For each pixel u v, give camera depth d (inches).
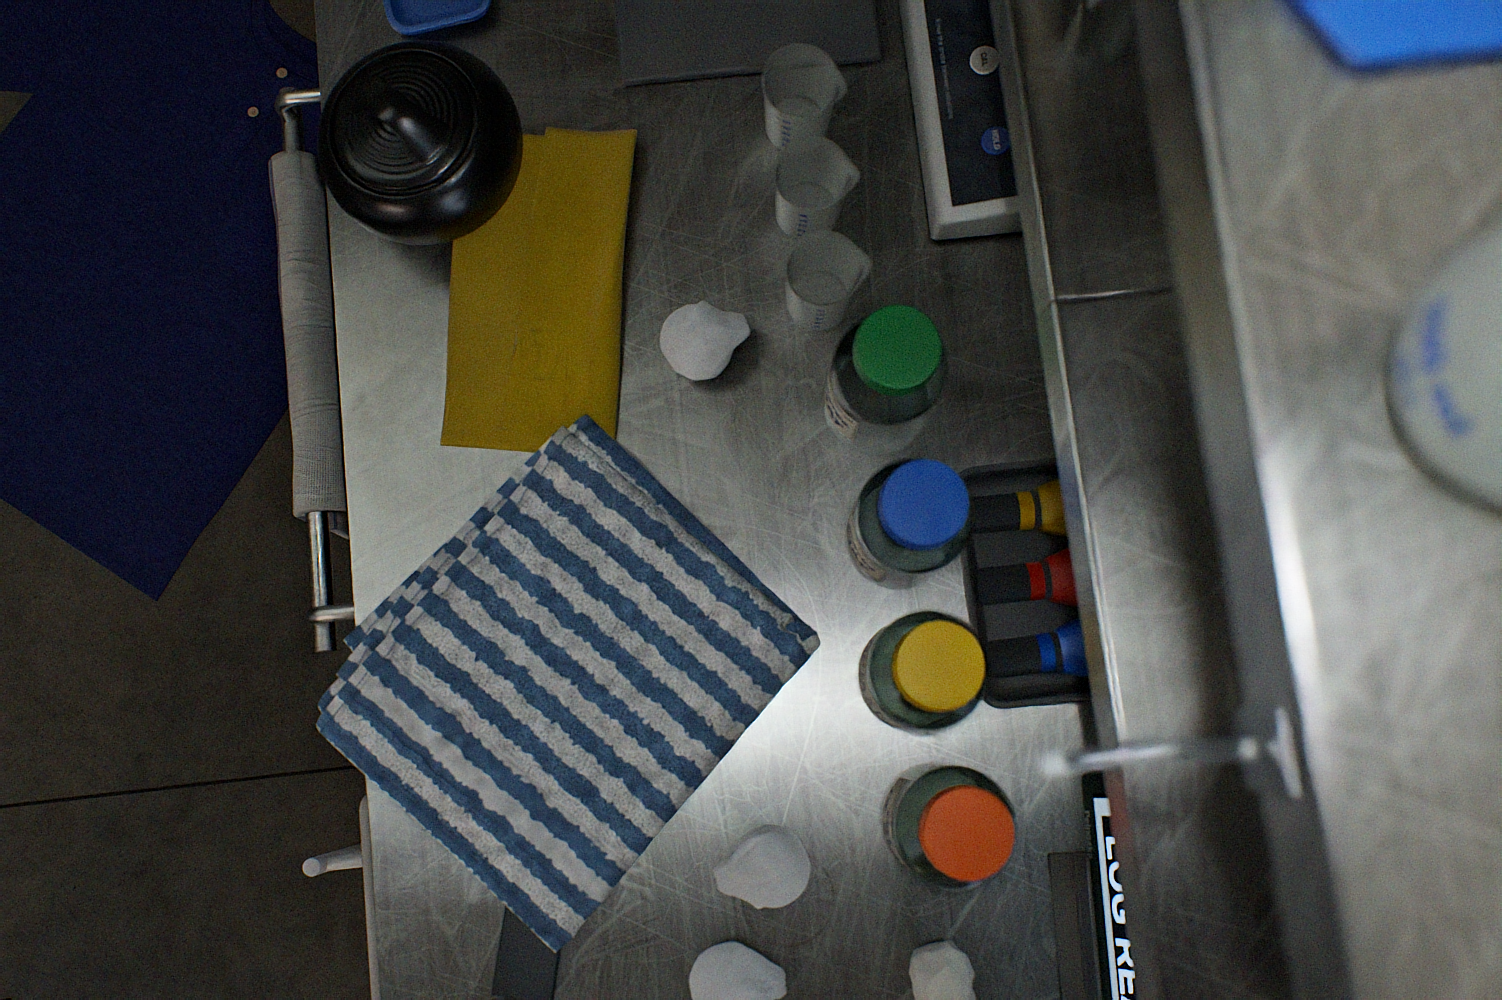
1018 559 32.49
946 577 32.50
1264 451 10.35
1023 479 32.74
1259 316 10.66
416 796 31.25
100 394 69.06
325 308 35.74
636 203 33.87
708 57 34.14
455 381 33.10
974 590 32.27
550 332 33.25
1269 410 10.55
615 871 30.67
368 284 33.49
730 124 34.21
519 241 33.67
